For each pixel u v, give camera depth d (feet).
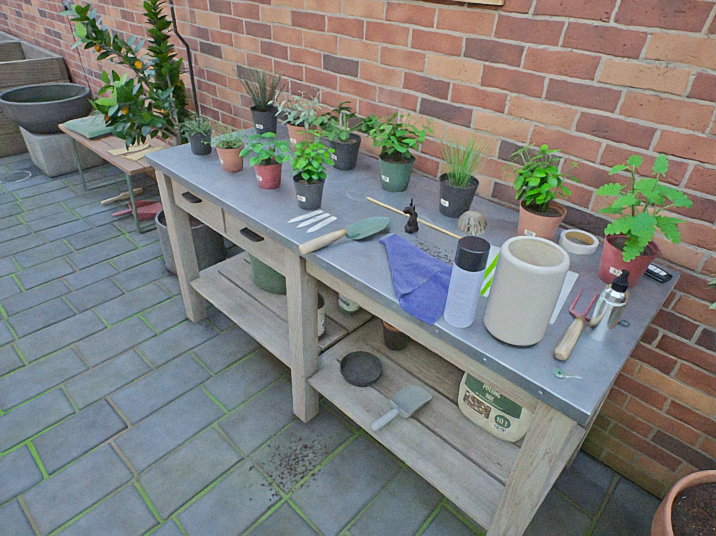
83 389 6.079
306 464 5.297
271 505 4.897
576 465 5.395
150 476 5.112
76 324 7.108
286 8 6.134
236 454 5.373
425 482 5.163
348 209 4.740
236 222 5.101
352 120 6.092
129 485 5.032
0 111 11.991
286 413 5.865
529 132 4.513
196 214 5.753
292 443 5.516
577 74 4.021
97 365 6.458
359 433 5.682
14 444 5.391
